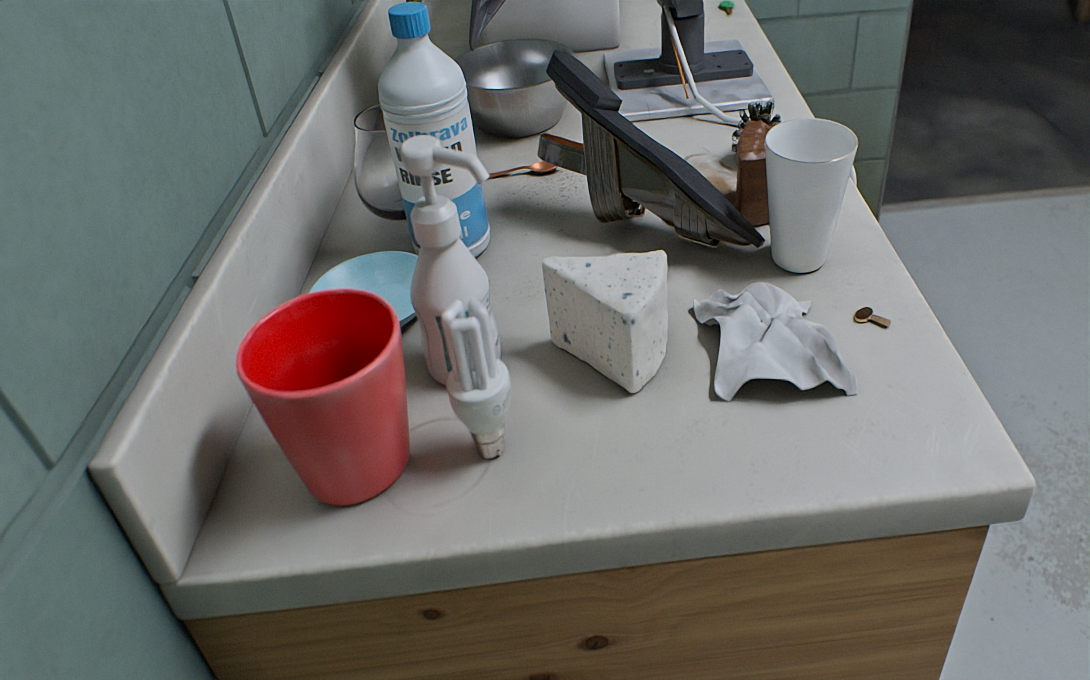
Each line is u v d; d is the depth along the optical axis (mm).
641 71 1029
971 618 1526
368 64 990
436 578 499
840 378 575
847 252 723
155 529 455
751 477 522
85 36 457
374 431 487
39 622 384
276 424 465
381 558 487
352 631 523
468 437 563
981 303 2285
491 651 552
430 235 543
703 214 686
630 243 755
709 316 644
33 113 411
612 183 720
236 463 554
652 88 1013
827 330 604
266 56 715
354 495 511
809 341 590
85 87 451
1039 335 2163
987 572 1602
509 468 539
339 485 501
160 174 522
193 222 563
